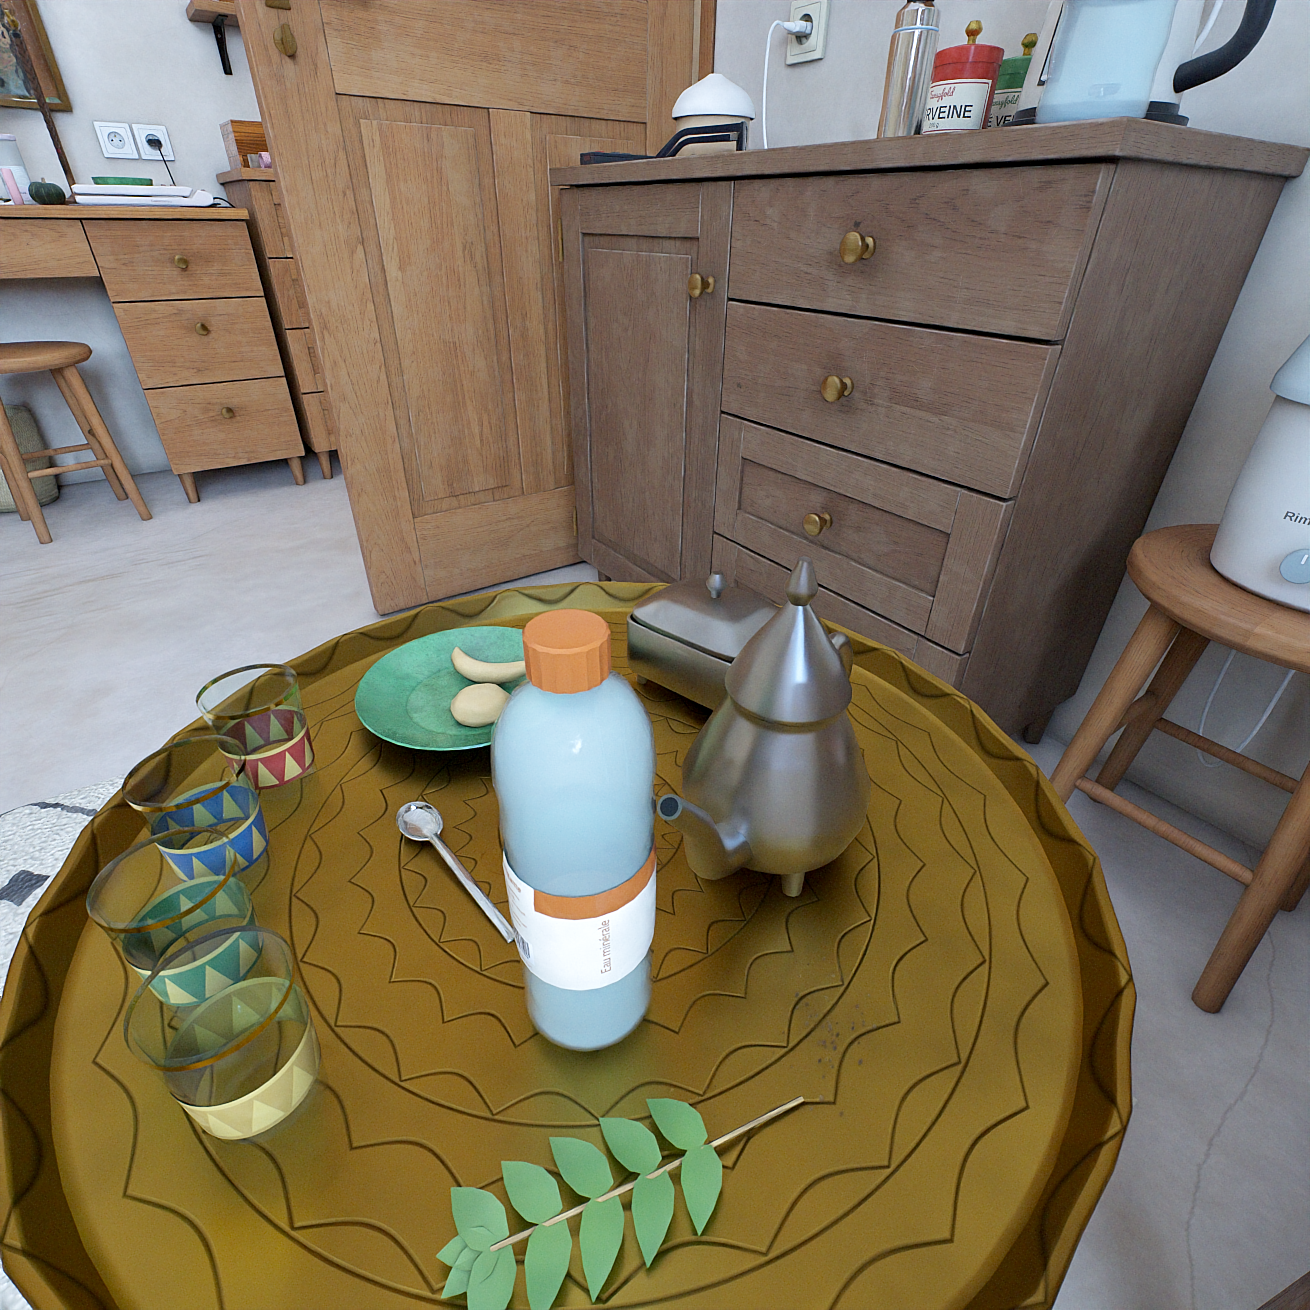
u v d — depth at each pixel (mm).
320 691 571
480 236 1292
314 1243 265
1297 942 853
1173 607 669
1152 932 862
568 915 266
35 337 2042
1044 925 389
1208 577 692
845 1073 320
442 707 545
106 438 1856
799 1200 278
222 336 1929
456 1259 257
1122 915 883
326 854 426
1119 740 991
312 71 1055
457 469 1464
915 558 831
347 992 351
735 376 979
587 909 266
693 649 515
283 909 392
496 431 1477
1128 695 767
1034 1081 318
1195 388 861
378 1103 307
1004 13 928
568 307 1282
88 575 1676
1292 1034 755
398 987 353
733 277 926
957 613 798
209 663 1354
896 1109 307
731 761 376
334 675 588
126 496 2119
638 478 1266
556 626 237
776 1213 275
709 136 1143
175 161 2050
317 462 2458
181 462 2002
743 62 1287
